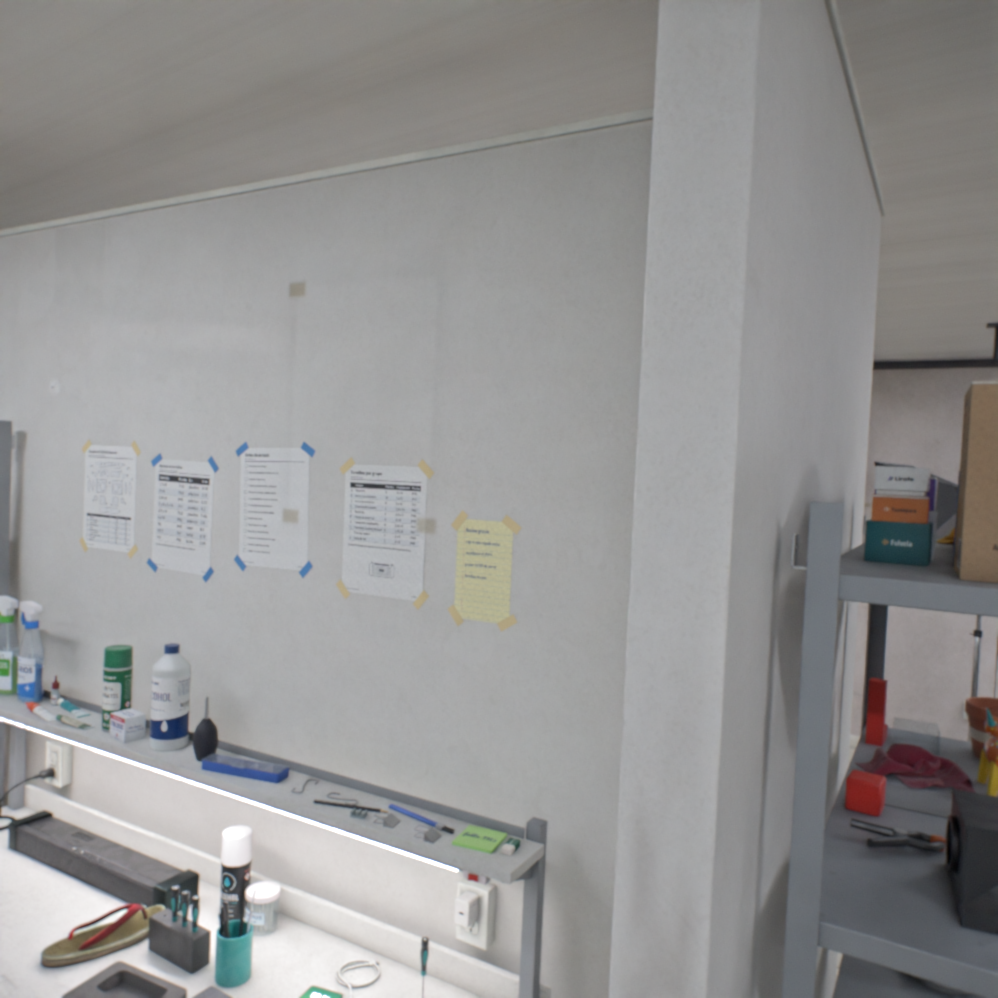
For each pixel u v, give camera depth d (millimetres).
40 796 2276
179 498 2038
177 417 2041
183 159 2405
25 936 1699
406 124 2089
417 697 1685
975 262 3109
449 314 1639
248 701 1926
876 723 1571
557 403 1522
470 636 1620
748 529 835
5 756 2426
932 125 1959
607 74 1781
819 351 1180
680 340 795
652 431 810
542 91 1874
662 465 805
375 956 1684
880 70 1712
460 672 1632
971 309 3912
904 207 2538
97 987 1507
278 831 1881
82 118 2142
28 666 2126
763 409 866
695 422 789
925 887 1019
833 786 1665
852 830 1178
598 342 1480
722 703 780
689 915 795
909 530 1062
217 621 1975
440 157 1648
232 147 2295
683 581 796
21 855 2037
